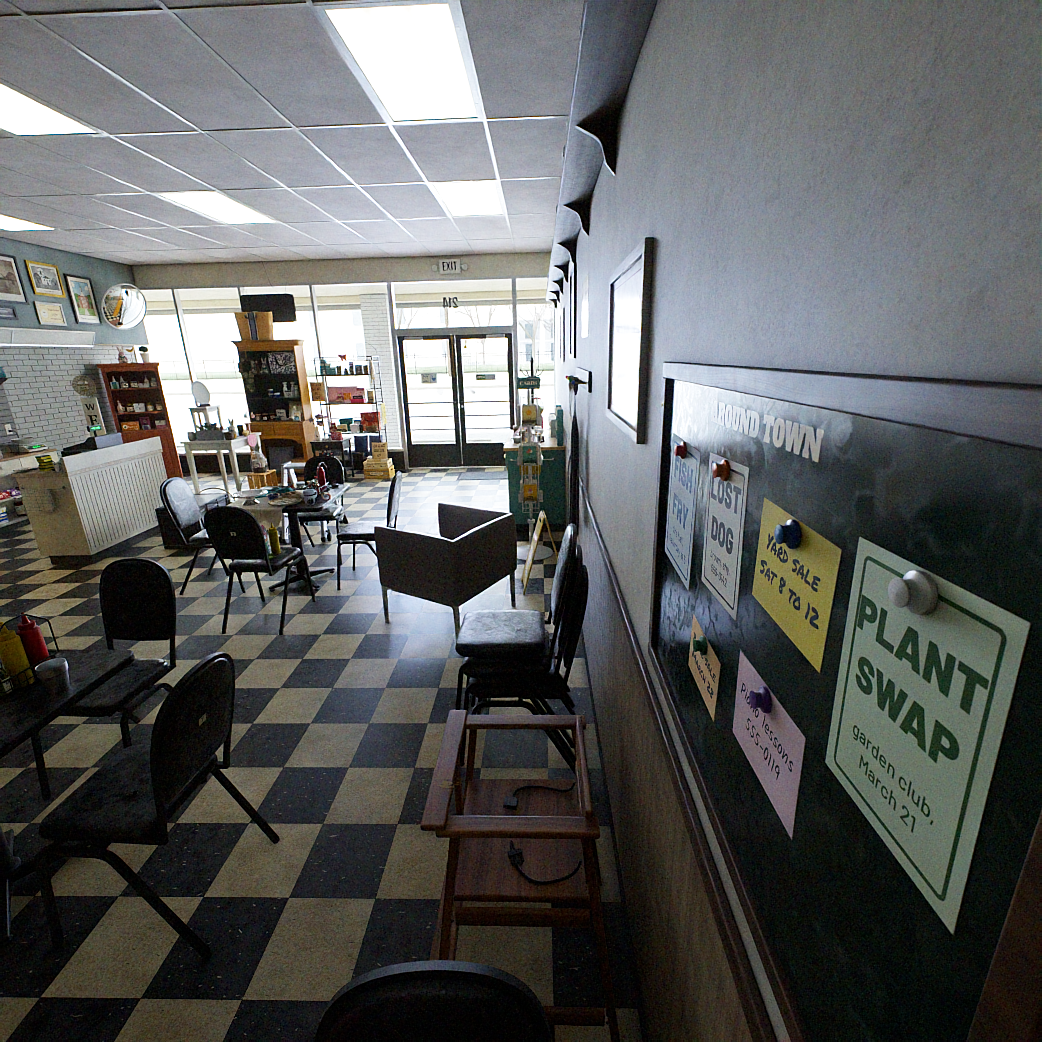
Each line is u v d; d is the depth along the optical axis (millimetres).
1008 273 295
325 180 4459
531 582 4366
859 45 428
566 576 2095
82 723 2810
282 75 2806
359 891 1883
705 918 861
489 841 1497
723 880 781
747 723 655
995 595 296
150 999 1589
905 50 375
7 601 4297
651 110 1191
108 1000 1591
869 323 417
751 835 651
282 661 3326
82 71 2734
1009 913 281
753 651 634
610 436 1948
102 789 1759
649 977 1345
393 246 7174
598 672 2460
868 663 410
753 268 639
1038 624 271
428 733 2655
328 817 2188
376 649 3430
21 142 3584
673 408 995
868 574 409
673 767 1005
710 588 790
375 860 1996
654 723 1170
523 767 2420
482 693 2228
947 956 337
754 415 620
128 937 1761
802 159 520
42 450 6517
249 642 3562
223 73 2776
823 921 486
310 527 5956
